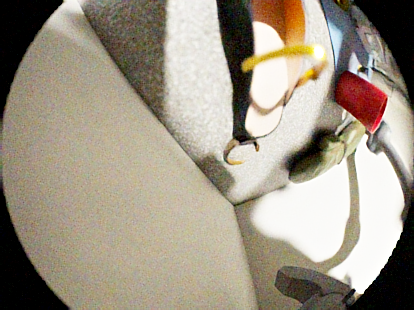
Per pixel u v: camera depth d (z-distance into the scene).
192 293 0.055
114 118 0.072
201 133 0.163
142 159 0.089
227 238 0.194
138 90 0.108
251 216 0.352
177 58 0.094
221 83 0.119
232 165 0.224
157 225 0.073
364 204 0.152
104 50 0.064
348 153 0.199
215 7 0.059
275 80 0.097
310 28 0.062
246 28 0.055
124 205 0.056
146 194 0.078
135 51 0.079
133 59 0.084
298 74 0.081
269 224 0.310
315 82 0.120
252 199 0.379
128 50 0.075
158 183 0.097
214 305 0.059
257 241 0.291
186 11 0.060
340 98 0.121
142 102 0.117
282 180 0.321
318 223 0.232
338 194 0.240
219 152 0.194
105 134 0.060
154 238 0.064
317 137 0.210
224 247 0.162
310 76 0.065
